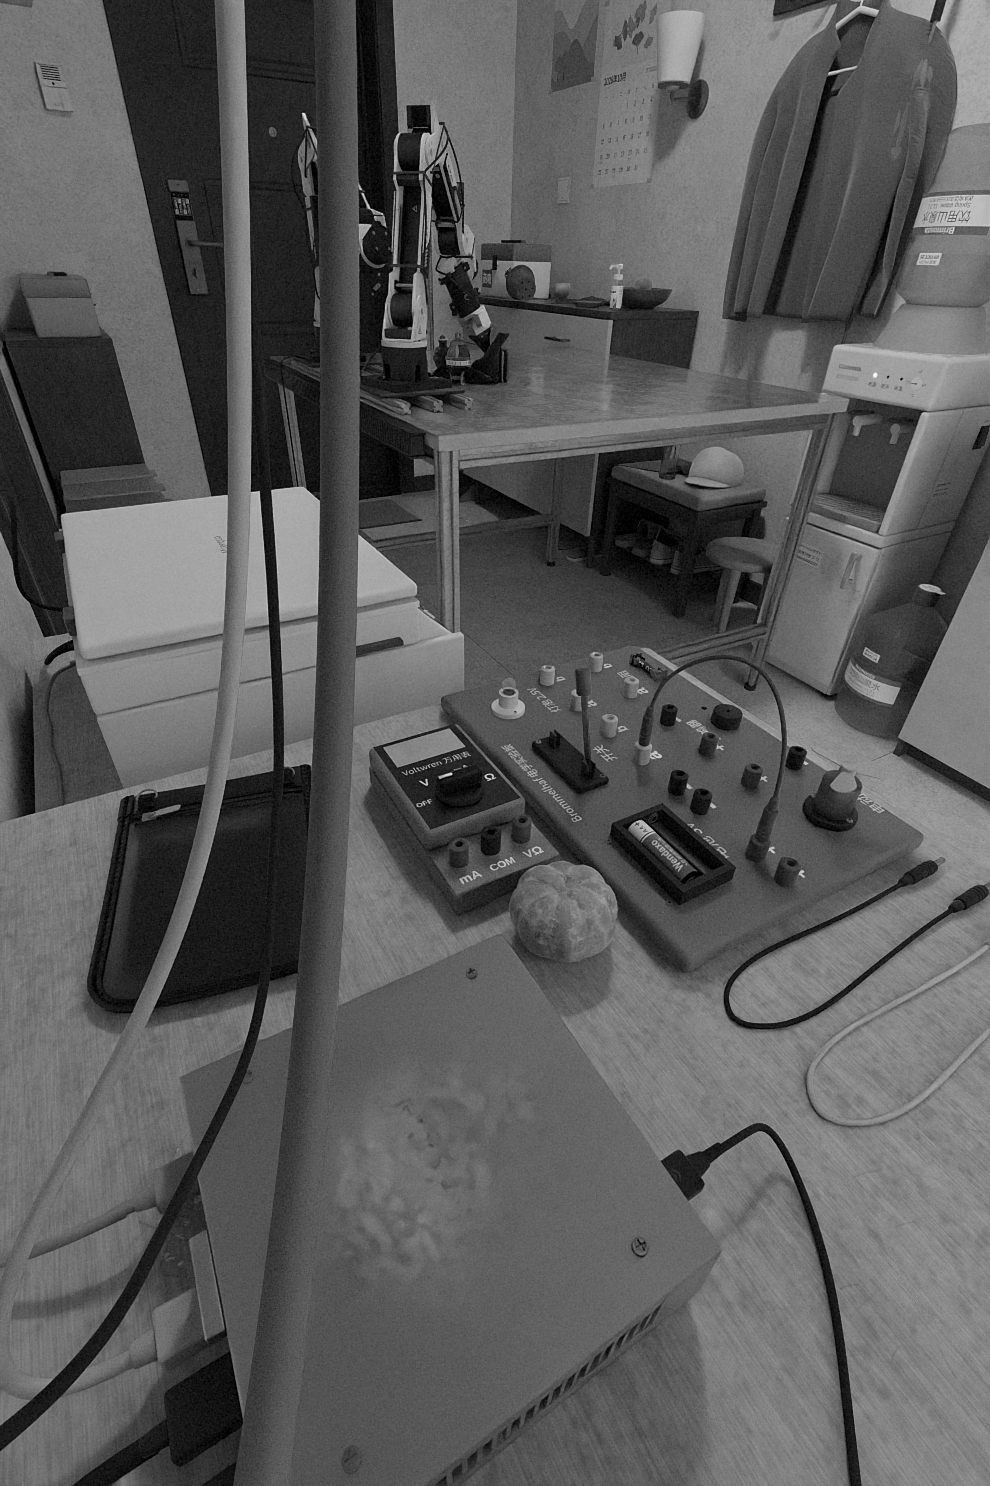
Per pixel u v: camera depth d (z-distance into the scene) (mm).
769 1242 268
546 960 374
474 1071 270
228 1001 349
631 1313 209
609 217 2708
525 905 360
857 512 1809
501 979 305
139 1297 249
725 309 2230
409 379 1390
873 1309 251
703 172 2292
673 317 2396
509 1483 214
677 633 2374
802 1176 288
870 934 393
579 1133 252
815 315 1962
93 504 2141
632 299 2395
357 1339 203
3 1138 293
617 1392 231
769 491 2408
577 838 430
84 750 718
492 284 2943
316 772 87
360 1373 196
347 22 82
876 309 1887
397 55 2726
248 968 354
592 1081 268
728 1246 267
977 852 1512
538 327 2630
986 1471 218
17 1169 283
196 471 3152
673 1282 216
